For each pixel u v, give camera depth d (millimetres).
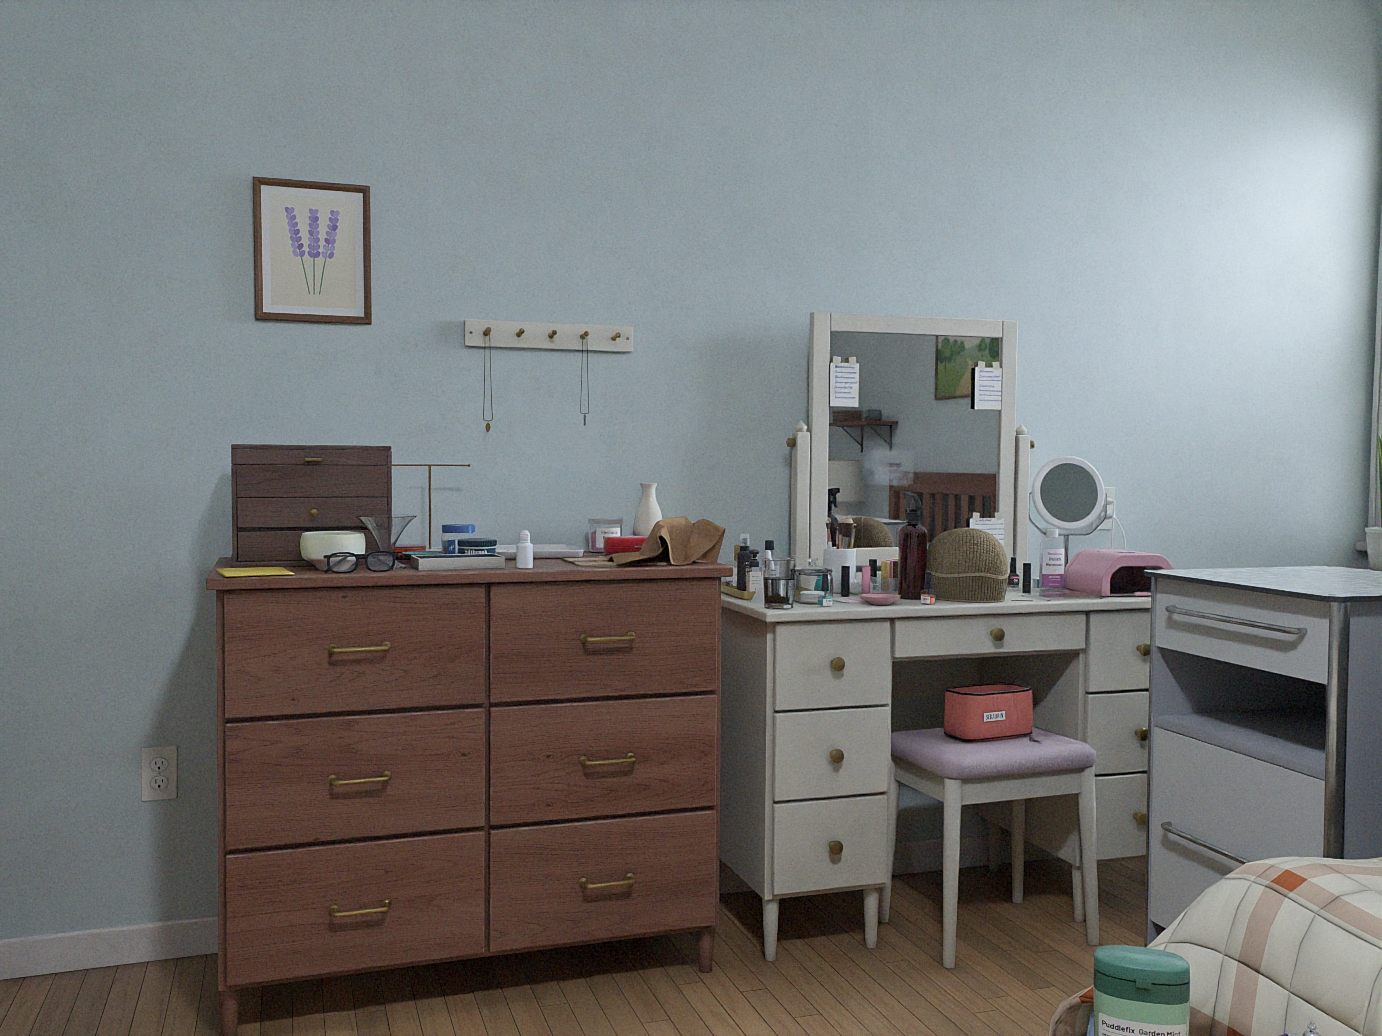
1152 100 3366
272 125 2670
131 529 2622
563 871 2462
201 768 2690
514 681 2411
